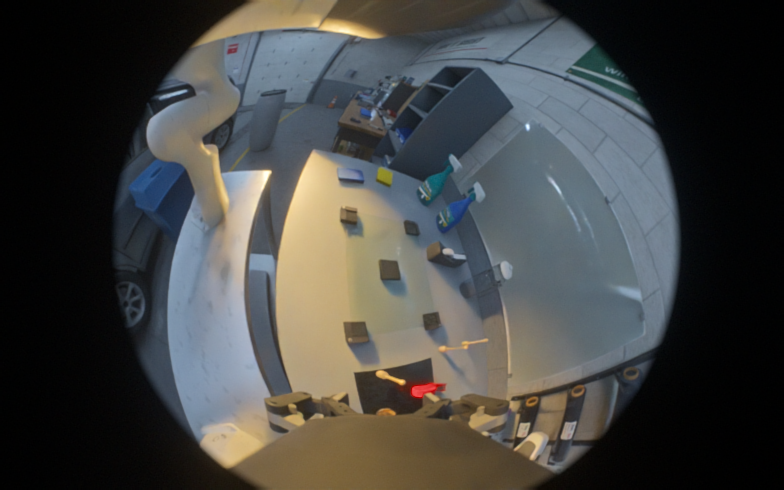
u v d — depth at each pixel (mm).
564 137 207
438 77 541
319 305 335
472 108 506
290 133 1798
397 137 917
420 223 683
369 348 339
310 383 205
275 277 876
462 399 63
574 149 180
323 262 395
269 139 1308
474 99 450
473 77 317
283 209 1271
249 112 1374
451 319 516
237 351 130
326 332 309
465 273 685
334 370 261
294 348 242
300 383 190
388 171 734
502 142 563
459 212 641
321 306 337
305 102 2696
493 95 389
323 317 325
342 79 2387
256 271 719
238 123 1097
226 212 257
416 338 416
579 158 171
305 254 377
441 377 368
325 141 2118
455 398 325
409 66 1918
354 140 1058
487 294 614
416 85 1429
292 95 2196
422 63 1380
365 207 567
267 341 546
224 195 229
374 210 582
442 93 663
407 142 713
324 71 1819
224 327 136
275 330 684
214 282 167
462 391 354
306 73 1621
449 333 480
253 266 786
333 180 551
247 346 162
